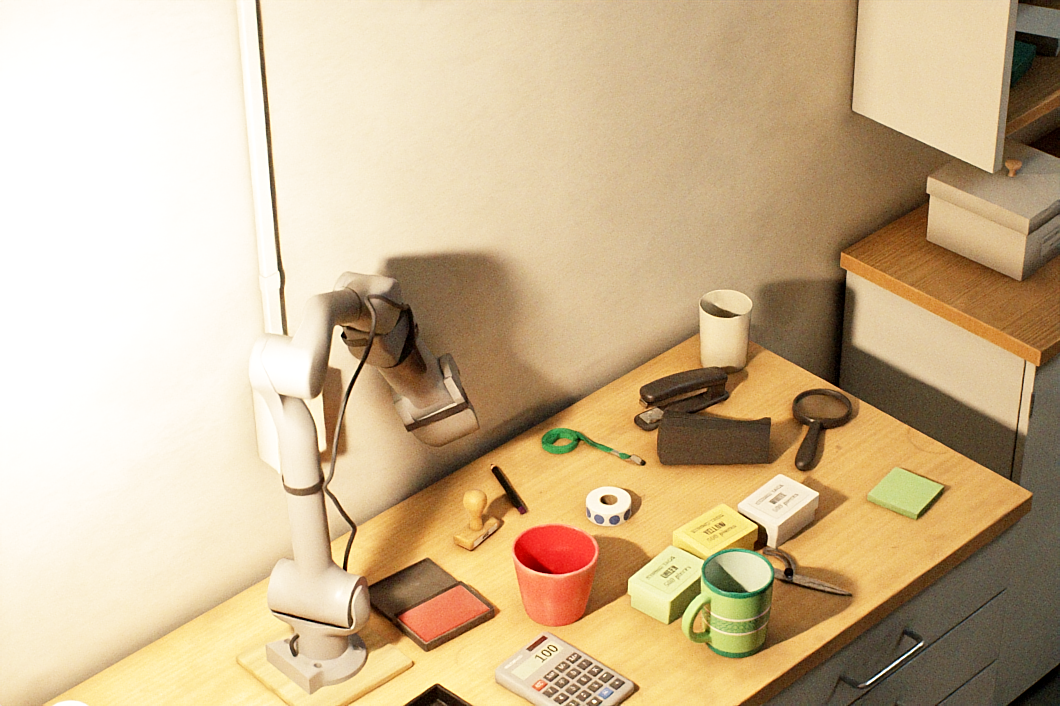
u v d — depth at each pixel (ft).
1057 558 12.751
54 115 8.390
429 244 10.079
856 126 11.966
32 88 8.271
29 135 8.348
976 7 10.981
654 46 10.584
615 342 11.286
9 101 8.223
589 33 10.240
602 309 11.109
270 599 9.438
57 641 9.482
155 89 8.671
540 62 10.096
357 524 10.503
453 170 9.993
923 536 10.333
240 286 9.396
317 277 9.683
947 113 11.392
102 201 8.713
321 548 9.256
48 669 9.510
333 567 9.370
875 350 12.451
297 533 9.202
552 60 10.144
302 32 9.067
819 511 10.488
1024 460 11.984
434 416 9.971
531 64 10.061
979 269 12.102
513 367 10.821
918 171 12.550
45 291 8.697
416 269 10.086
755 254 11.801
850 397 11.194
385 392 10.272
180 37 8.652
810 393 11.174
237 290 9.393
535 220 10.503
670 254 11.305
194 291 9.230
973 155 11.378
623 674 9.630
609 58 10.402
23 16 8.114
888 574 10.125
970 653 10.878
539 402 11.064
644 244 11.130
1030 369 11.681
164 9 8.544
